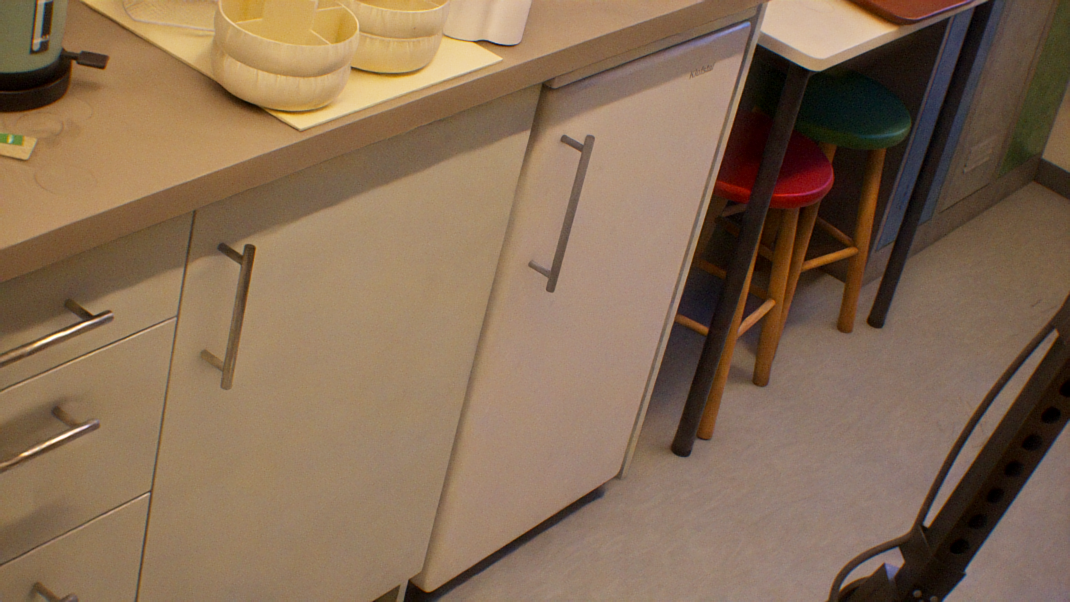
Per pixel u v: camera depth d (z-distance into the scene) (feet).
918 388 12.272
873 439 11.669
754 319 11.328
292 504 7.977
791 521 10.796
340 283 7.496
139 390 6.787
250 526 7.796
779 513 10.834
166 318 6.721
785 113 10.052
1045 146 15.155
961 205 14.096
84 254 6.212
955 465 11.631
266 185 6.825
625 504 10.592
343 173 7.167
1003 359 12.823
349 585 8.696
